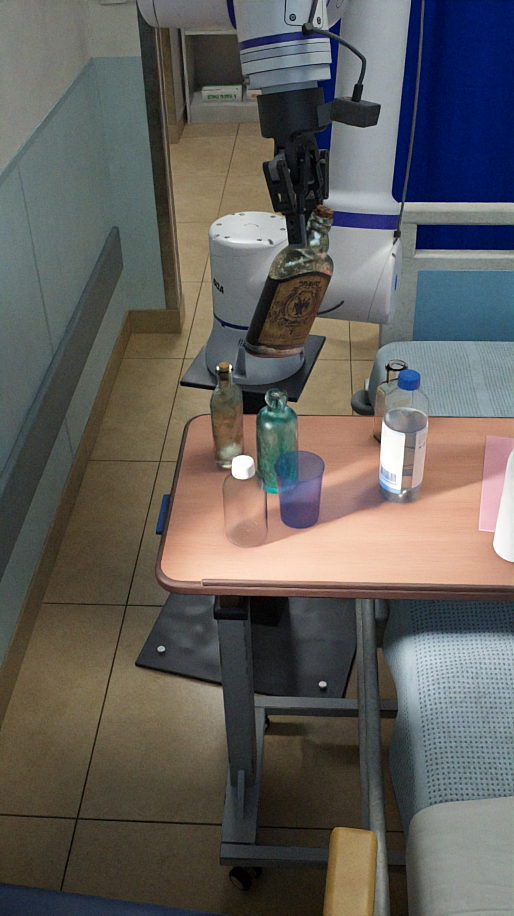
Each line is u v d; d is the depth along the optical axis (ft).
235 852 5.641
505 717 4.181
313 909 5.628
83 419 9.149
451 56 9.258
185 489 4.598
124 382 10.448
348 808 6.170
